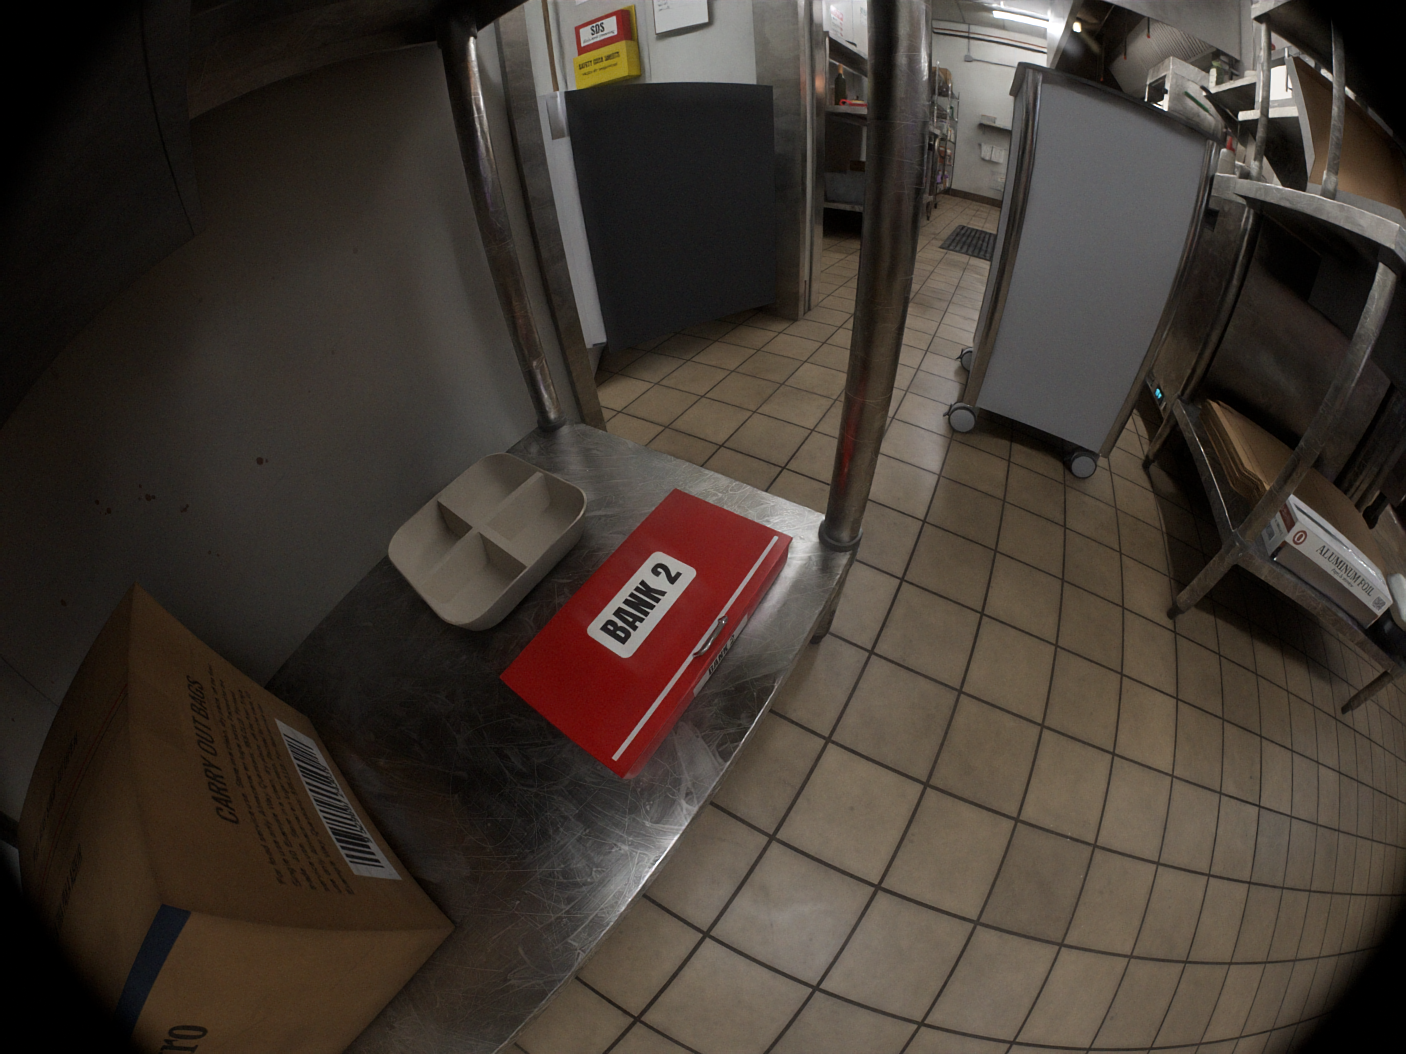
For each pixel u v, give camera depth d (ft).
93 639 0.459
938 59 12.531
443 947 0.687
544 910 0.811
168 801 0.248
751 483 3.030
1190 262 1.397
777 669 1.286
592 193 2.805
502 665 1.324
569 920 0.797
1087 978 0.770
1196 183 1.053
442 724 1.172
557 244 1.937
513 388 2.162
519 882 0.860
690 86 2.518
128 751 0.219
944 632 2.169
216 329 0.790
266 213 0.764
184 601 0.890
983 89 12.575
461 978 0.629
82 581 0.424
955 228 10.048
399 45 0.731
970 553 2.506
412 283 1.439
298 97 0.591
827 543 1.571
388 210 1.182
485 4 0.762
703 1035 0.953
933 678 2.001
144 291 0.465
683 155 2.946
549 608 1.473
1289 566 1.152
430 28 0.767
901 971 1.077
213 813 0.345
